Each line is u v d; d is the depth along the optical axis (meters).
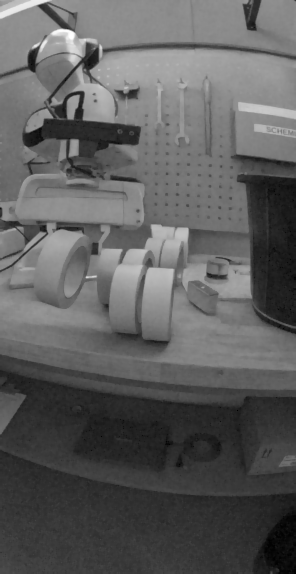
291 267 0.420
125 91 0.865
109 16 0.826
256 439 0.847
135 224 0.443
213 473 0.880
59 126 0.305
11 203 1.062
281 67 0.735
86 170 0.452
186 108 0.877
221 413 1.211
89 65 0.614
